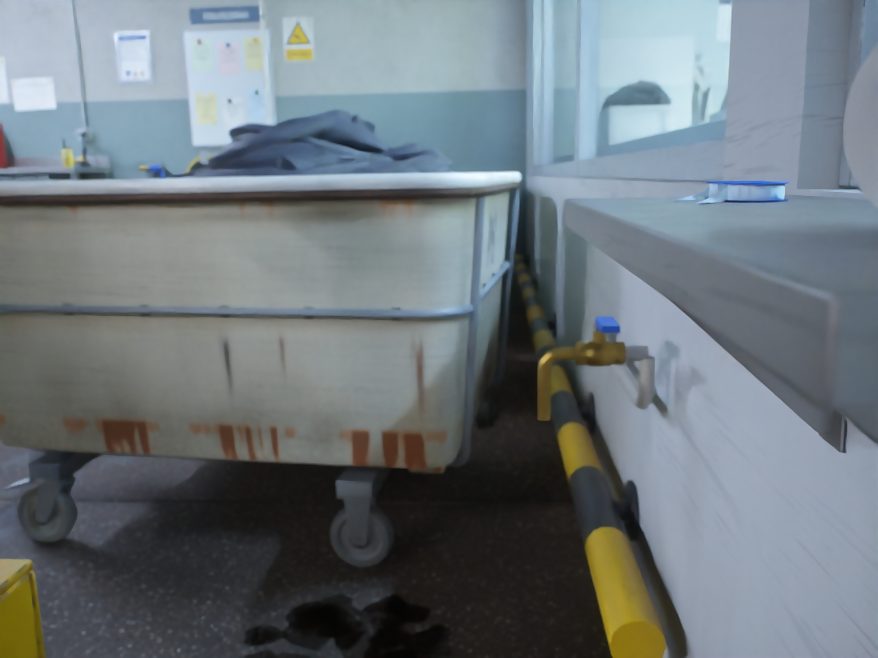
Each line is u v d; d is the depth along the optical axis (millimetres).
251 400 1838
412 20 5132
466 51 5147
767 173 675
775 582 662
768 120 671
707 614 874
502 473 2529
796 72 609
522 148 5245
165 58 5289
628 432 1377
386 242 1673
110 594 1839
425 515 2229
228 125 5336
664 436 1088
